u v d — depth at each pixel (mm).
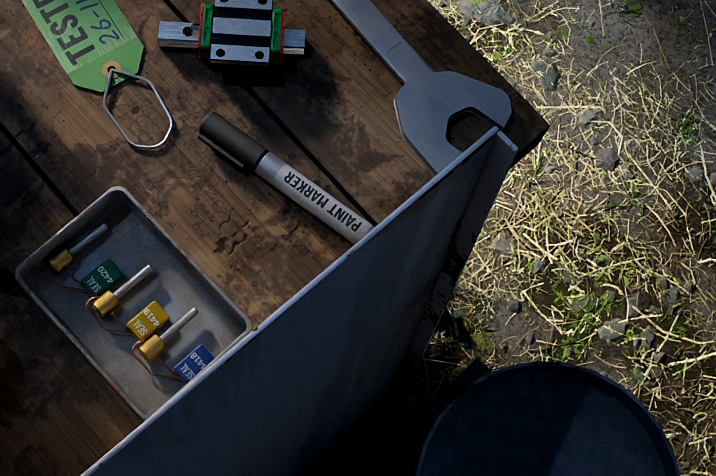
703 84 1776
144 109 773
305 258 752
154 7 796
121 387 713
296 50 786
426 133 775
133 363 719
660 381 1629
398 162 777
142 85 778
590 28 1787
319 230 759
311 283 624
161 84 779
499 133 660
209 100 779
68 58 777
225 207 758
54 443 703
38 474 697
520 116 795
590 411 948
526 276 1658
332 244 756
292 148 774
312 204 747
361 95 789
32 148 758
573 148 1724
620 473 945
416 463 897
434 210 703
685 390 1628
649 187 1716
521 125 793
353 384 1045
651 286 1670
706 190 1723
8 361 716
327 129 780
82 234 739
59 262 721
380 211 766
